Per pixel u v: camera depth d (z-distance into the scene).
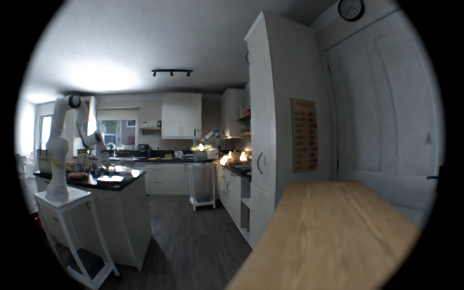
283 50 1.136
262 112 1.268
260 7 1.151
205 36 1.655
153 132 3.601
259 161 1.315
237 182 1.903
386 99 0.668
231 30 1.553
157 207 2.667
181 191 3.136
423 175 0.372
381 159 0.728
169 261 1.196
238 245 1.605
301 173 1.109
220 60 2.293
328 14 0.995
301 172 1.110
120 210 0.952
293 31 1.192
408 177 0.485
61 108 0.587
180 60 2.208
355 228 0.296
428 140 0.354
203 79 3.037
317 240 0.299
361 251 0.194
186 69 2.542
